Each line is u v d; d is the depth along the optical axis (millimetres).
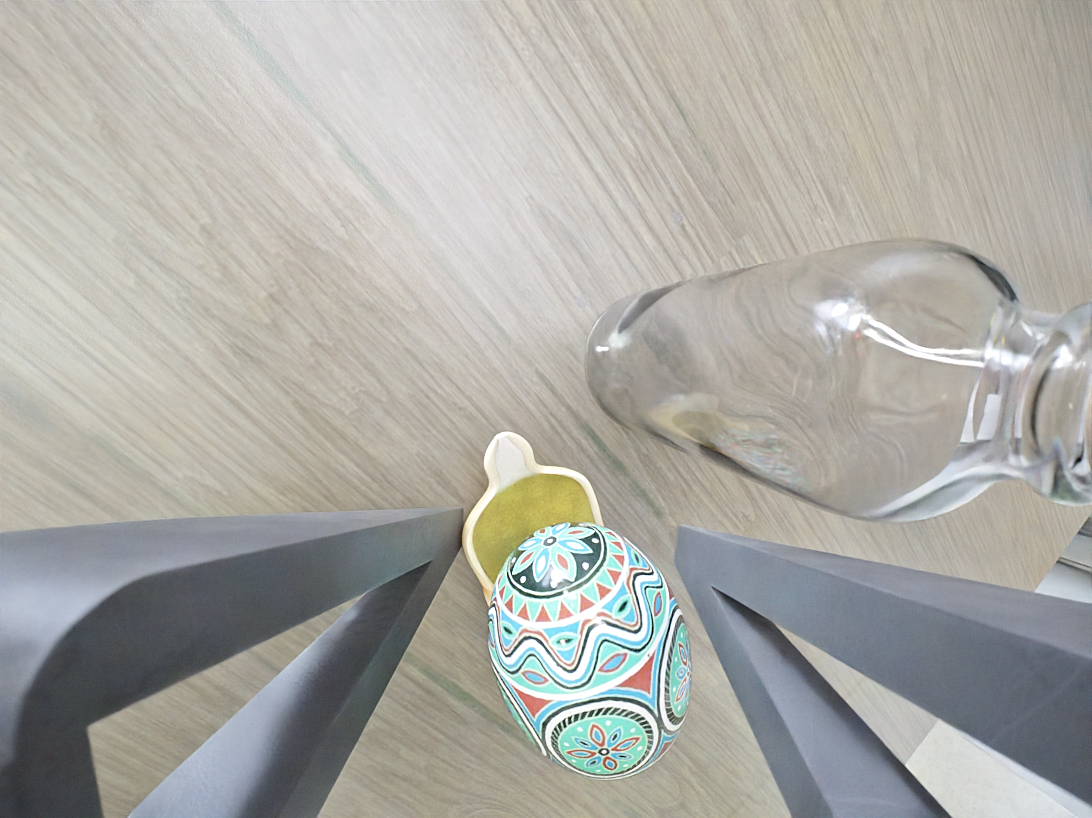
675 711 73
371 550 59
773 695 58
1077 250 171
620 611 71
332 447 95
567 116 101
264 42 81
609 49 101
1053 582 1137
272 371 89
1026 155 153
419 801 115
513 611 75
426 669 110
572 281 107
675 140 110
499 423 106
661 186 110
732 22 110
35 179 74
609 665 68
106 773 91
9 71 71
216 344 86
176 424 86
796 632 53
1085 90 159
